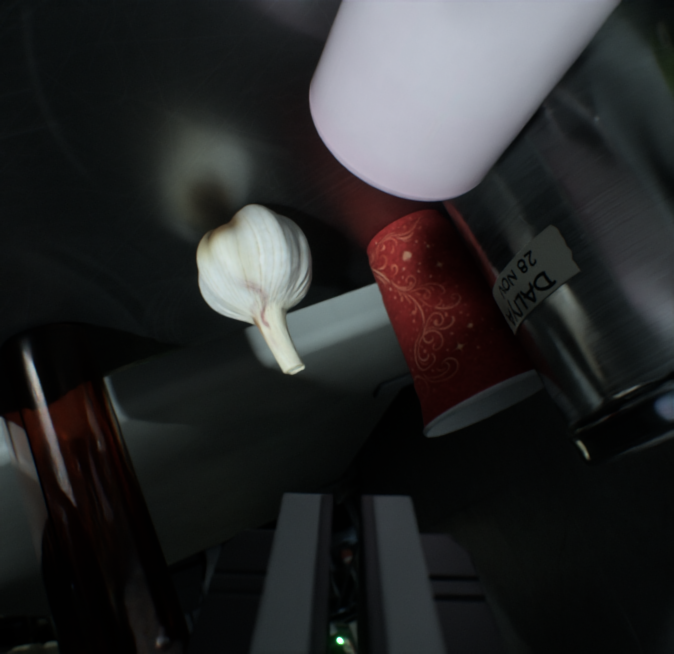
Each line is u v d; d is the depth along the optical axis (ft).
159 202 0.893
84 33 0.618
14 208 0.788
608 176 0.792
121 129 0.745
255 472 2.852
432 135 0.625
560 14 0.516
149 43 0.658
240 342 1.673
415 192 0.694
